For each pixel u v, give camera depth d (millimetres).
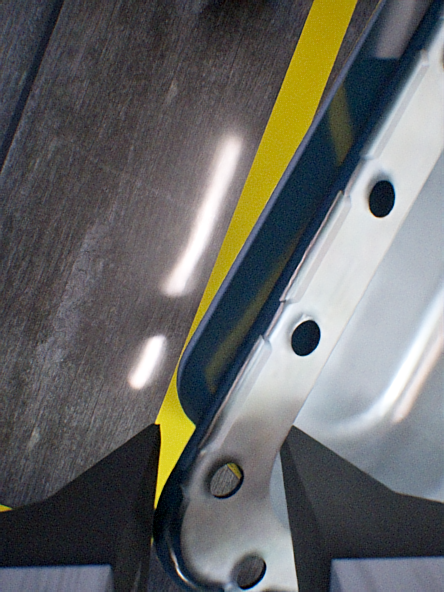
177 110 344
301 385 118
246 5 343
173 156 345
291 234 157
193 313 350
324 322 117
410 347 258
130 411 351
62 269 345
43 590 68
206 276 349
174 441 353
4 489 350
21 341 346
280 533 127
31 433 349
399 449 246
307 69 346
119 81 341
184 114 344
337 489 94
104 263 346
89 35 339
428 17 115
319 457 109
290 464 112
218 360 157
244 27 343
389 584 68
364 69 169
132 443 120
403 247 239
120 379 350
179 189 346
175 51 342
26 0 337
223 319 165
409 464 238
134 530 91
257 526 122
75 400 349
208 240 348
